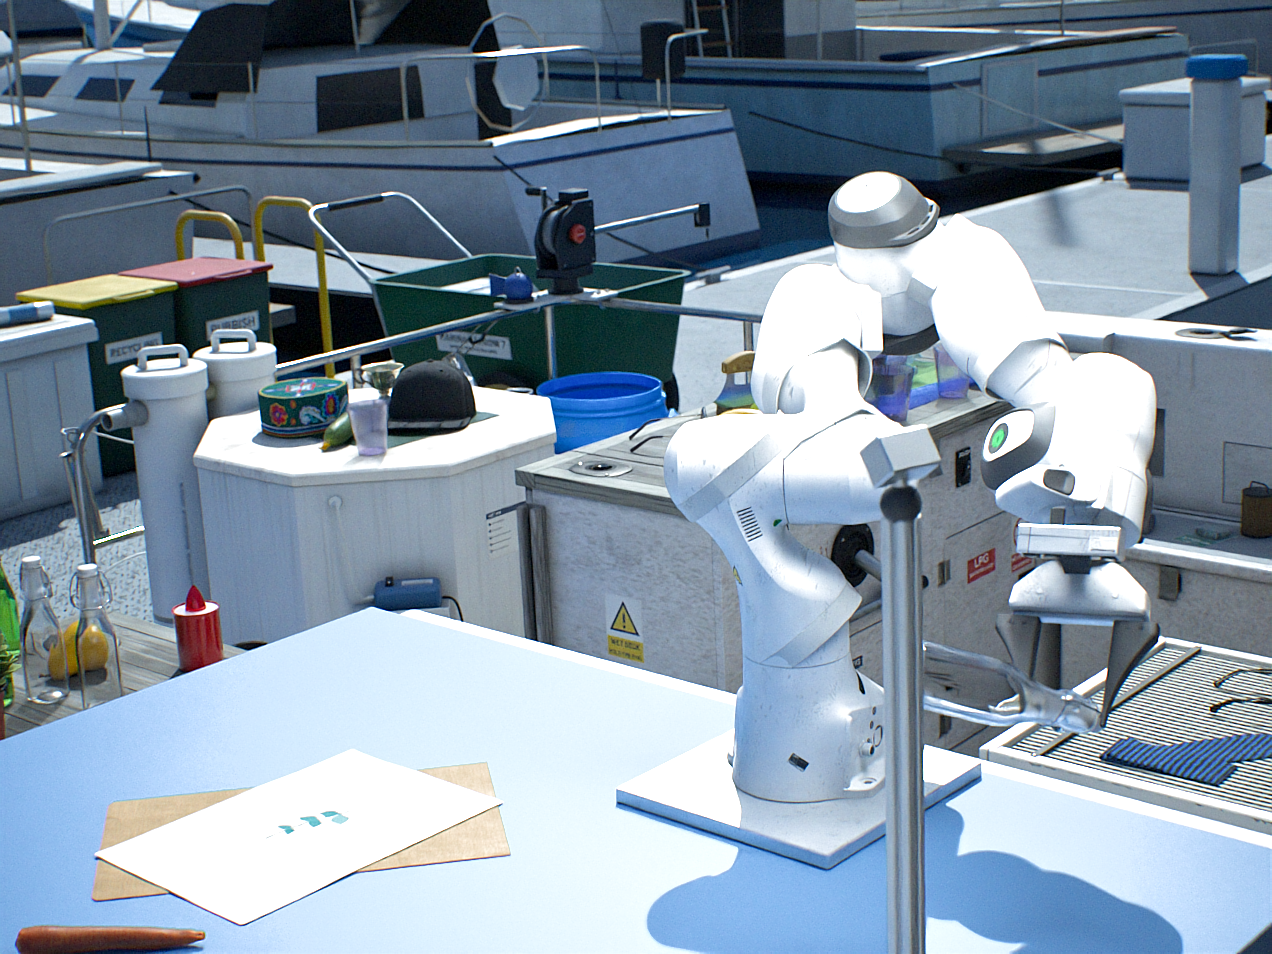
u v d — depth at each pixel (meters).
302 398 4.311
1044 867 1.961
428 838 2.092
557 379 5.534
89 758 2.344
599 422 5.275
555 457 3.913
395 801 2.183
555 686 2.495
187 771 2.294
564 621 3.866
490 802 2.166
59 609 5.800
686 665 3.687
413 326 6.957
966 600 4.241
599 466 3.831
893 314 2.254
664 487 3.670
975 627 4.284
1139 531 1.834
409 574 4.127
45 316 6.871
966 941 1.829
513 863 2.030
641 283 7.006
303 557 4.101
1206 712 2.814
